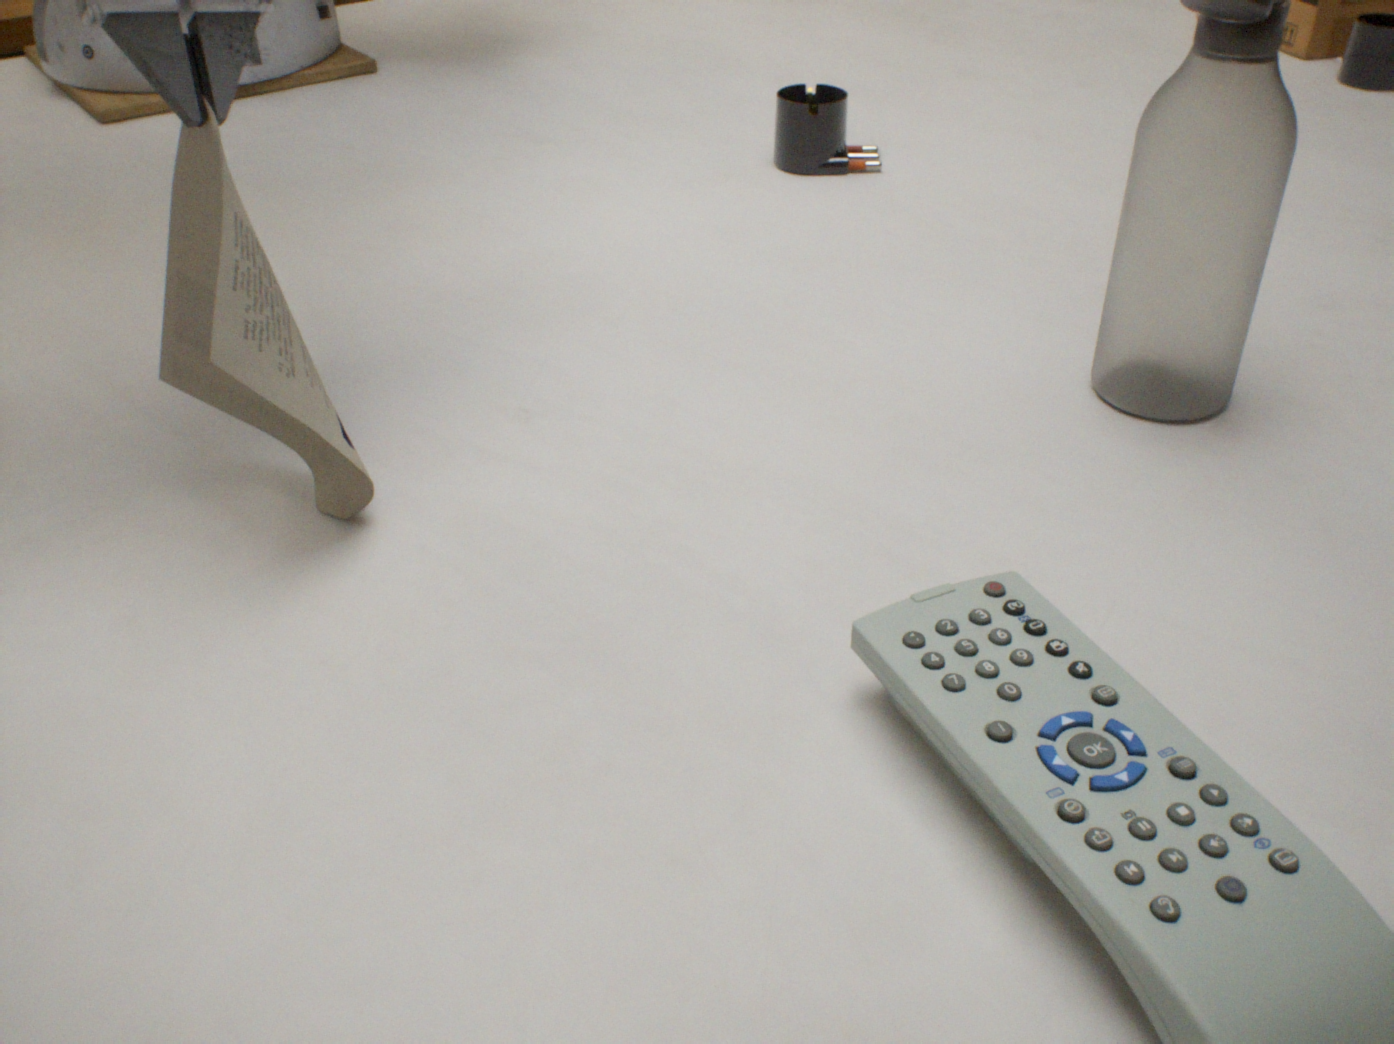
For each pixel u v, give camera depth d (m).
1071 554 0.428
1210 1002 0.263
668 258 0.630
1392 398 0.512
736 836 0.329
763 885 0.316
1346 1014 0.265
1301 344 0.550
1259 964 0.269
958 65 0.901
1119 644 0.390
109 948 0.302
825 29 0.983
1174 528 0.439
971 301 0.587
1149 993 0.272
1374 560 0.424
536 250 0.639
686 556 0.428
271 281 0.395
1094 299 0.588
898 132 0.783
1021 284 0.602
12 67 0.912
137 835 0.331
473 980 0.295
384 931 0.306
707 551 0.430
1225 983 0.266
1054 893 0.314
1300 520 0.443
